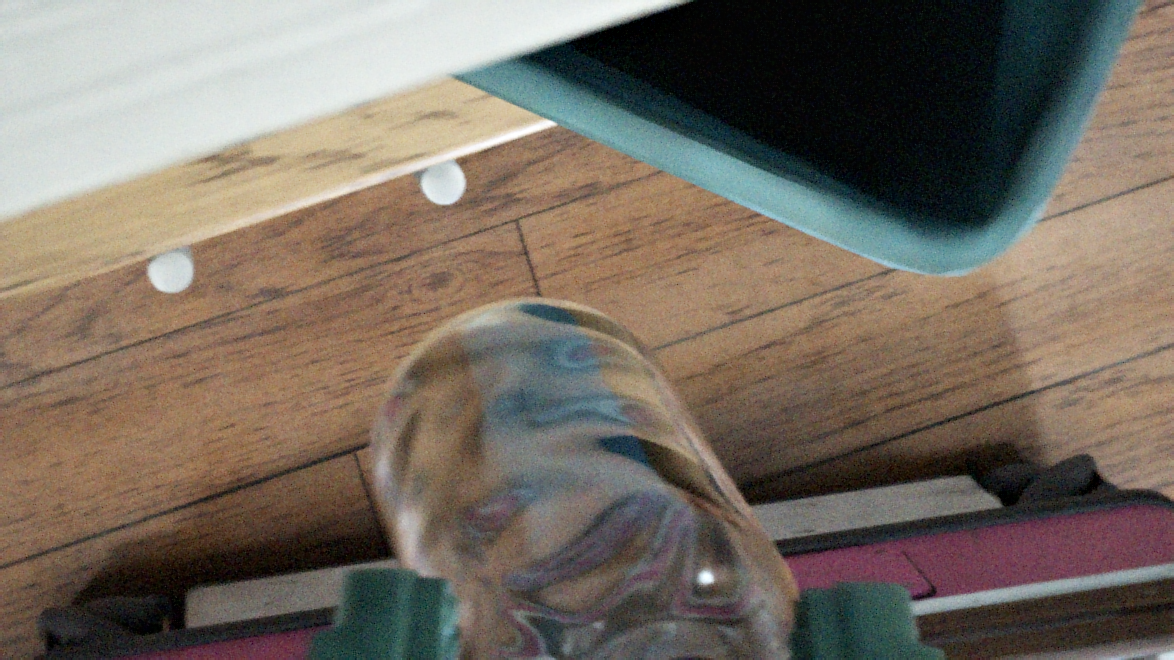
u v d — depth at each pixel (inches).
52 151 7.14
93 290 53.32
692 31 14.53
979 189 11.15
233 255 53.58
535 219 54.34
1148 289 56.60
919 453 56.63
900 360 56.13
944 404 56.48
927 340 56.12
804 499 53.51
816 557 49.66
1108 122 55.70
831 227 10.80
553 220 54.40
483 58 7.28
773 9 14.42
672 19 14.66
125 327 53.57
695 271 55.07
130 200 21.43
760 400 55.86
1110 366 56.85
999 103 11.30
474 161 53.90
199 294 53.65
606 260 54.74
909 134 12.11
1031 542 49.68
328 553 55.18
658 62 12.76
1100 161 55.85
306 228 53.69
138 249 21.53
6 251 21.37
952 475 56.84
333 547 55.17
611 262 54.76
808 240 55.28
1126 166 55.96
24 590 54.40
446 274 54.31
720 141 10.82
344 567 52.39
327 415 54.56
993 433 56.78
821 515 52.51
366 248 53.95
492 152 53.92
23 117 7.11
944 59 12.08
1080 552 48.95
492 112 21.71
